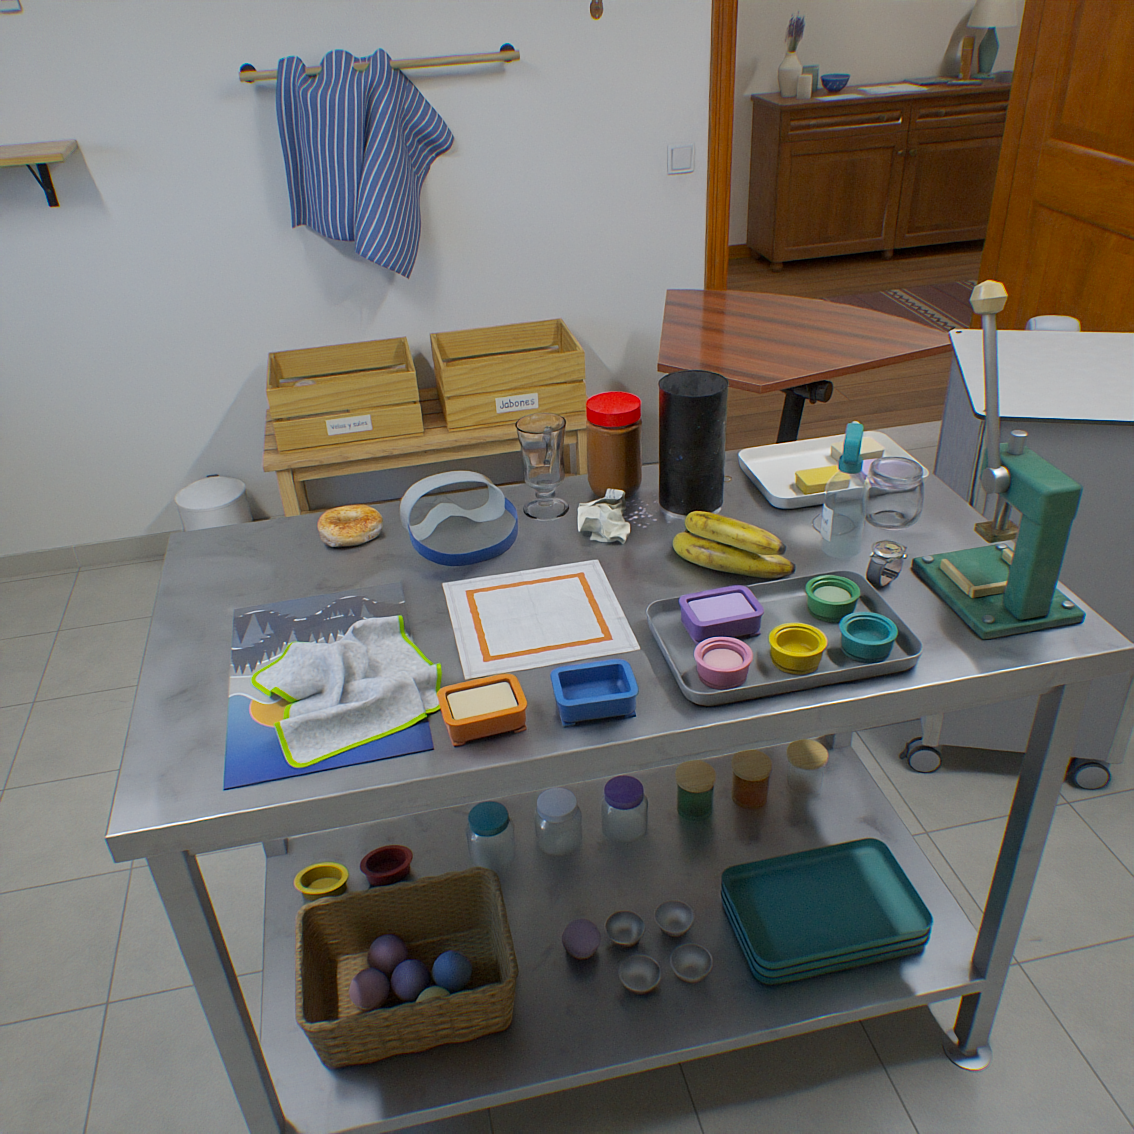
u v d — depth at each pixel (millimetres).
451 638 1330
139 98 2638
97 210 2751
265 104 2706
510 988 1527
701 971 1647
